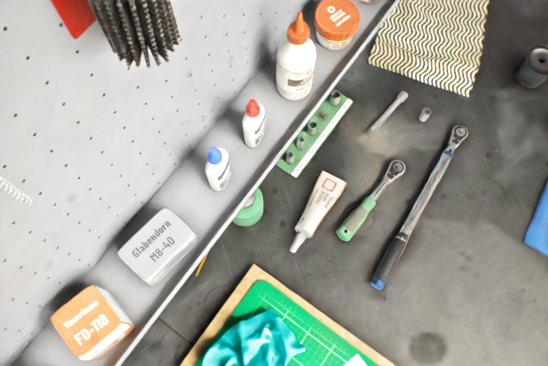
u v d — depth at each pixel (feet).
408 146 3.526
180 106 2.273
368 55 3.758
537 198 3.413
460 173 3.465
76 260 2.282
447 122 3.588
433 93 3.661
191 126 2.501
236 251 3.277
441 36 3.800
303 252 3.279
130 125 1.998
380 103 3.632
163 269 2.377
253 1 2.299
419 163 3.486
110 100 1.785
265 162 2.667
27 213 1.753
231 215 2.510
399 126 3.575
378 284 3.135
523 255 3.288
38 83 1.435
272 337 2.968
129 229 2.544
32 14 1.275
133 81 1.839
